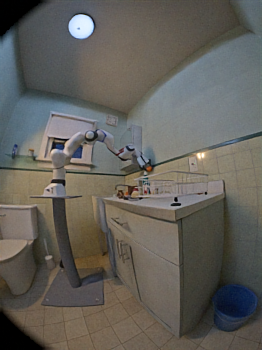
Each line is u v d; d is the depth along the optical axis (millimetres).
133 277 467
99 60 744
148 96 1353
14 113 533
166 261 292
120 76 1047
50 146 965
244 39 354
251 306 220
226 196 591
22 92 540
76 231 1032
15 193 576
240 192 530
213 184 644
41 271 478
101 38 495
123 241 546
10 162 554
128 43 626
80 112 1248
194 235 322
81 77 887
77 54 570
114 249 715
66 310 240
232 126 576
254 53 349
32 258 475
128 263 509
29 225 560
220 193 554
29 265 379
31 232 557
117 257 673
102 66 835
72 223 1022
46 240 736
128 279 542
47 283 385
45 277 437
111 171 1535
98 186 1358
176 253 267
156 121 1163
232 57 485
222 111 619
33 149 737
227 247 535
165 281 295
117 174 1587
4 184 478
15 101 482
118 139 1683
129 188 736
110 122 1599
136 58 828
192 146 806
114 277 747
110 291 557
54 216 572
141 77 1118
